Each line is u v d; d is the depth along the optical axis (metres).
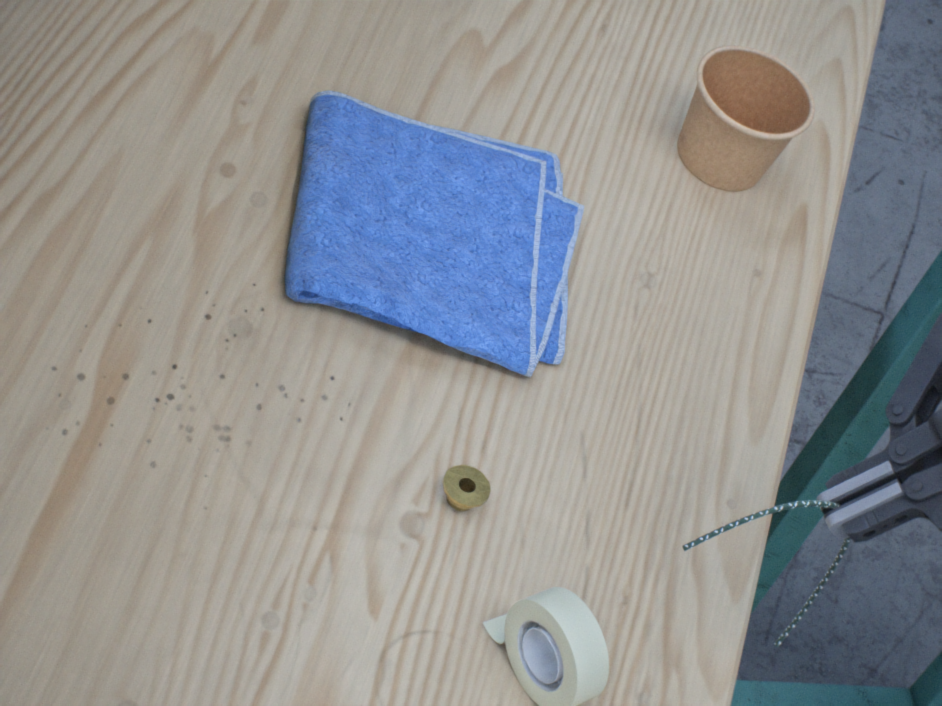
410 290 1.198
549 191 1.289
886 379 1.710
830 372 2.592
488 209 1.259
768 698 2.107
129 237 1.189
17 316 1.135
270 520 1.106
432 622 1.098
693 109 1.335
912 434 1.028
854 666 2.339
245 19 1.318
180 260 1.190
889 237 2.767
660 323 1.270
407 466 1.152
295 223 1.211
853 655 2.348
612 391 1.227
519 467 1.175
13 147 1.202
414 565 1.116
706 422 1.235
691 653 1.135
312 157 1.239
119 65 1.264
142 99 1.253
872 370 1.727
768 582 1.920
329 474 1.134
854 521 1.031
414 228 1.232
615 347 1.248
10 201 1.179
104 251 1.178
